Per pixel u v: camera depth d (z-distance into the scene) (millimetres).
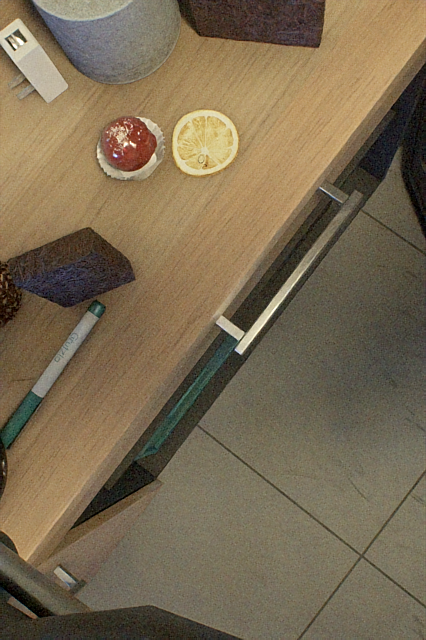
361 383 1375
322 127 500
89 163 519
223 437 1396
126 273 478
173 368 495
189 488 1393
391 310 1384
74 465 494
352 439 1364
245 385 1403
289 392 1390
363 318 1389
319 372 1388
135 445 1014
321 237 592
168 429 1270
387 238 1402
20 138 529
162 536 1388
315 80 505
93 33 450
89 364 501
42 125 528
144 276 504
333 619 1328
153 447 1265
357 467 1356
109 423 494
